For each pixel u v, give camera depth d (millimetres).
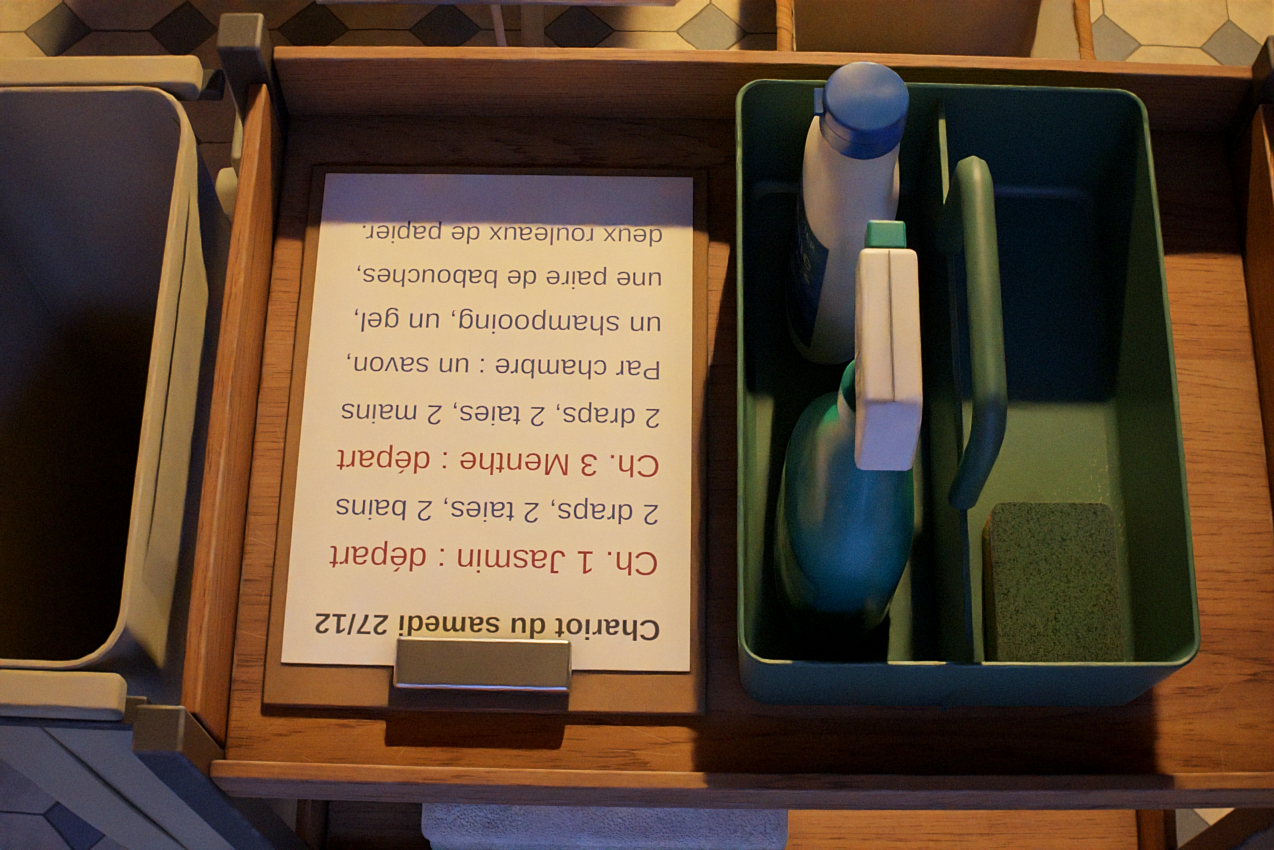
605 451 1042
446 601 1009
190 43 2172
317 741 984
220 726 978
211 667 957
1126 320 1036
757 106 1041
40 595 1230
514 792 955
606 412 1051
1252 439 1050
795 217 999
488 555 1019
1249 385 1063
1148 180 1004
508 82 1096
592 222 1097
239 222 1035
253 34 1048
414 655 984
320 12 2187
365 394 1055
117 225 1187
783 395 1056
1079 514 994
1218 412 1056
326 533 1023
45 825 1819
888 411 772
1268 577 1018
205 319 1068
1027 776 946
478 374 1060
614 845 1244
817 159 928
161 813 1225
